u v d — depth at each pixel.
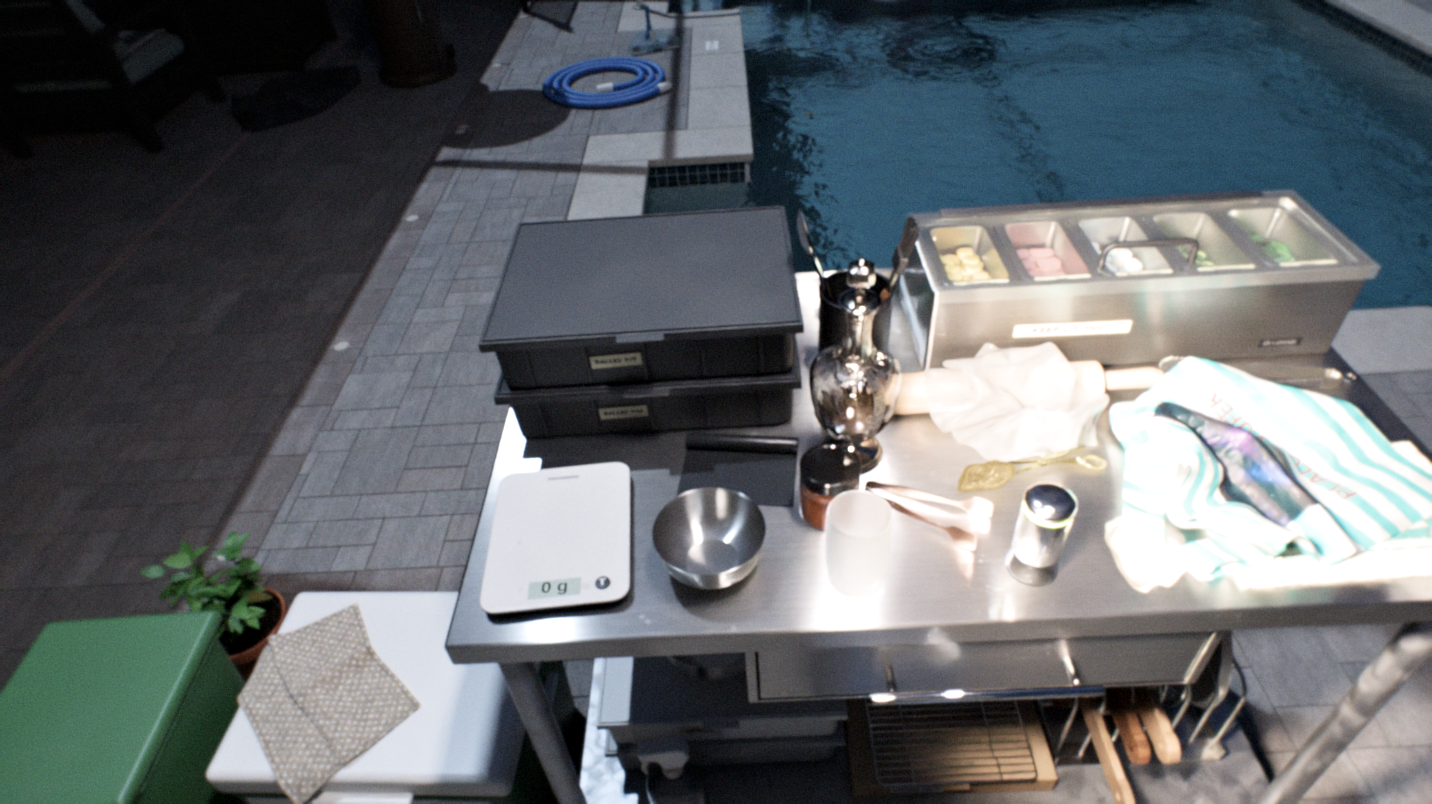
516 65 5.073
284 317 3.103
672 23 5.522
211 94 4.853
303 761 1.357
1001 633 0.916
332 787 1.354
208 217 3.763
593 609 0.944
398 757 1.358
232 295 3.242
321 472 2.459
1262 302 1.139
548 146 4.139
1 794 1.265
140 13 4.237
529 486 1.071
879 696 0.946
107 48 4.028
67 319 3.178
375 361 2.861
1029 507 0.872
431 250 3.419
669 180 4.061
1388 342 2.626
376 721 1.404
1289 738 1.703
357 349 2.921
